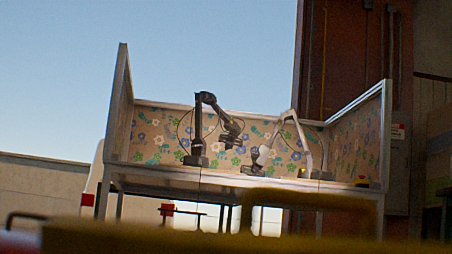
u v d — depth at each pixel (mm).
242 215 451
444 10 5971
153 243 281
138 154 4038
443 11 5966
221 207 4765
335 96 5368
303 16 5495
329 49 5461
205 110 4127
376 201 2951
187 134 4114
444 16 5953
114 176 3012
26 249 547
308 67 5310
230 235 273
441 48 5860
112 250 295
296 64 5530
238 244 264
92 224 319
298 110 5284
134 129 4072
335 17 5545
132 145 4046
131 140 4052
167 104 4110
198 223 5071
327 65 5423
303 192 470
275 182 2879
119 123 3502
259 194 456
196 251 269
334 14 5550
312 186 2904
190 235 278
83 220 333
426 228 5125
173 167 2840
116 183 3396
